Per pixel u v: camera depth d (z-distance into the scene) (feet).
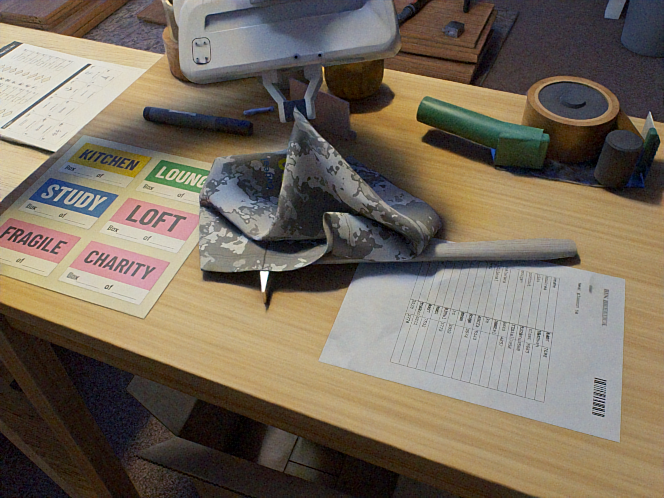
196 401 3.409
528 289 1.883
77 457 2.908
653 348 1.728
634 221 2.069
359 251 1.900
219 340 1.786
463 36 6.730
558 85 2.334
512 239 2.027
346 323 1.814
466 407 1.622
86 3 8.057
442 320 1.813
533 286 1.890
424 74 6.962
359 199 1.859
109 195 2.219
